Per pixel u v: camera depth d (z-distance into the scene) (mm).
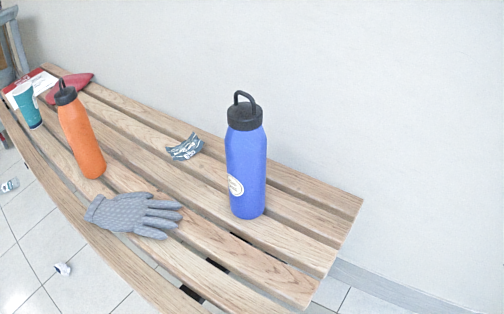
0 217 1052
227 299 464
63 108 555
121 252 530
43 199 1172
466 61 367
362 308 818
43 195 1192
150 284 480
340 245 556
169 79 841
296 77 594
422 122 478
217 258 537
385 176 593
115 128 882
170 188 673
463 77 384
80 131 599
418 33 397
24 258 906
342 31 479
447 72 399
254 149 482
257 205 576
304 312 828
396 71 460
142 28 784
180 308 447
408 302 758
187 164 731
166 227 566
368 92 516
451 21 349
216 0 591
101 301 826
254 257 532
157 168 720
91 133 635
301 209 619
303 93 606
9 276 821
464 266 566
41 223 1061
